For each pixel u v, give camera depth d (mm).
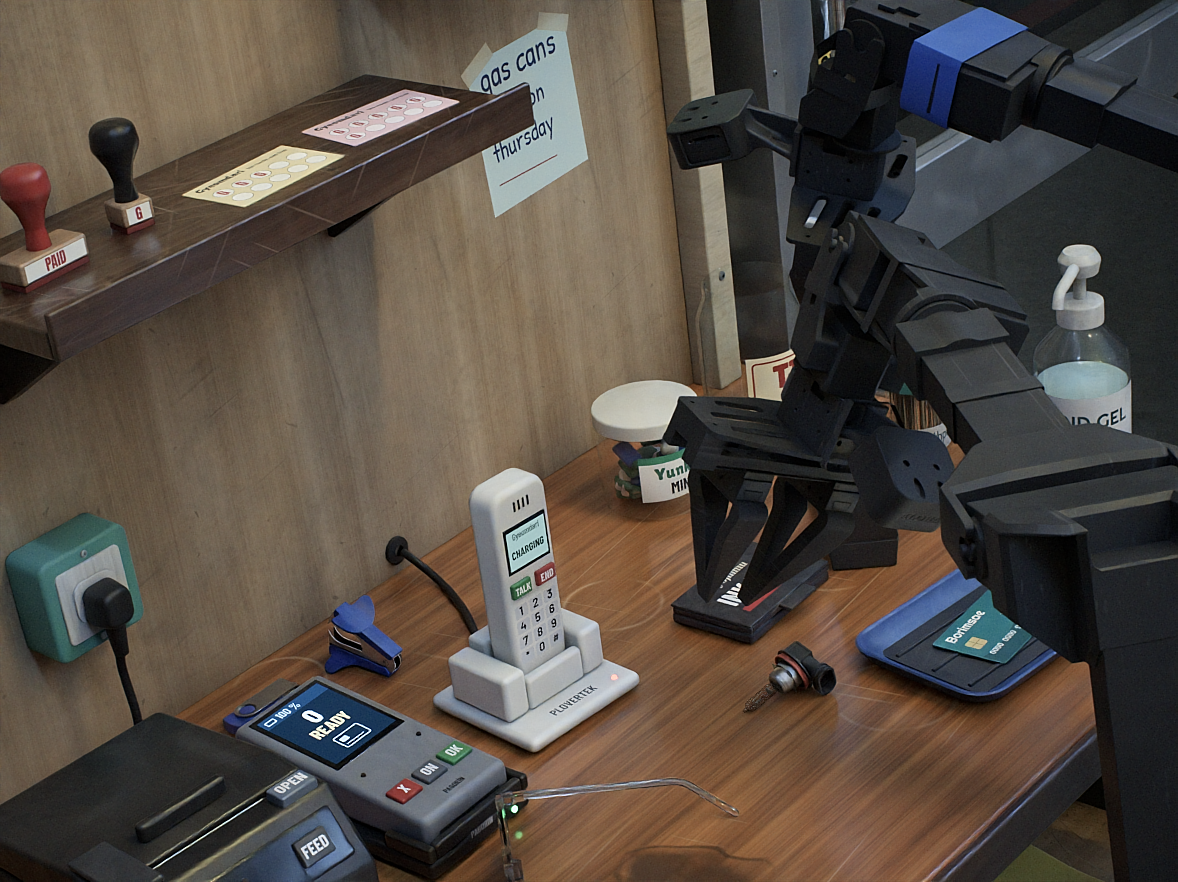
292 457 1670
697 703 1571
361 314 1687
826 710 1543
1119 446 991
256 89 1564
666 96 1878
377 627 1714
